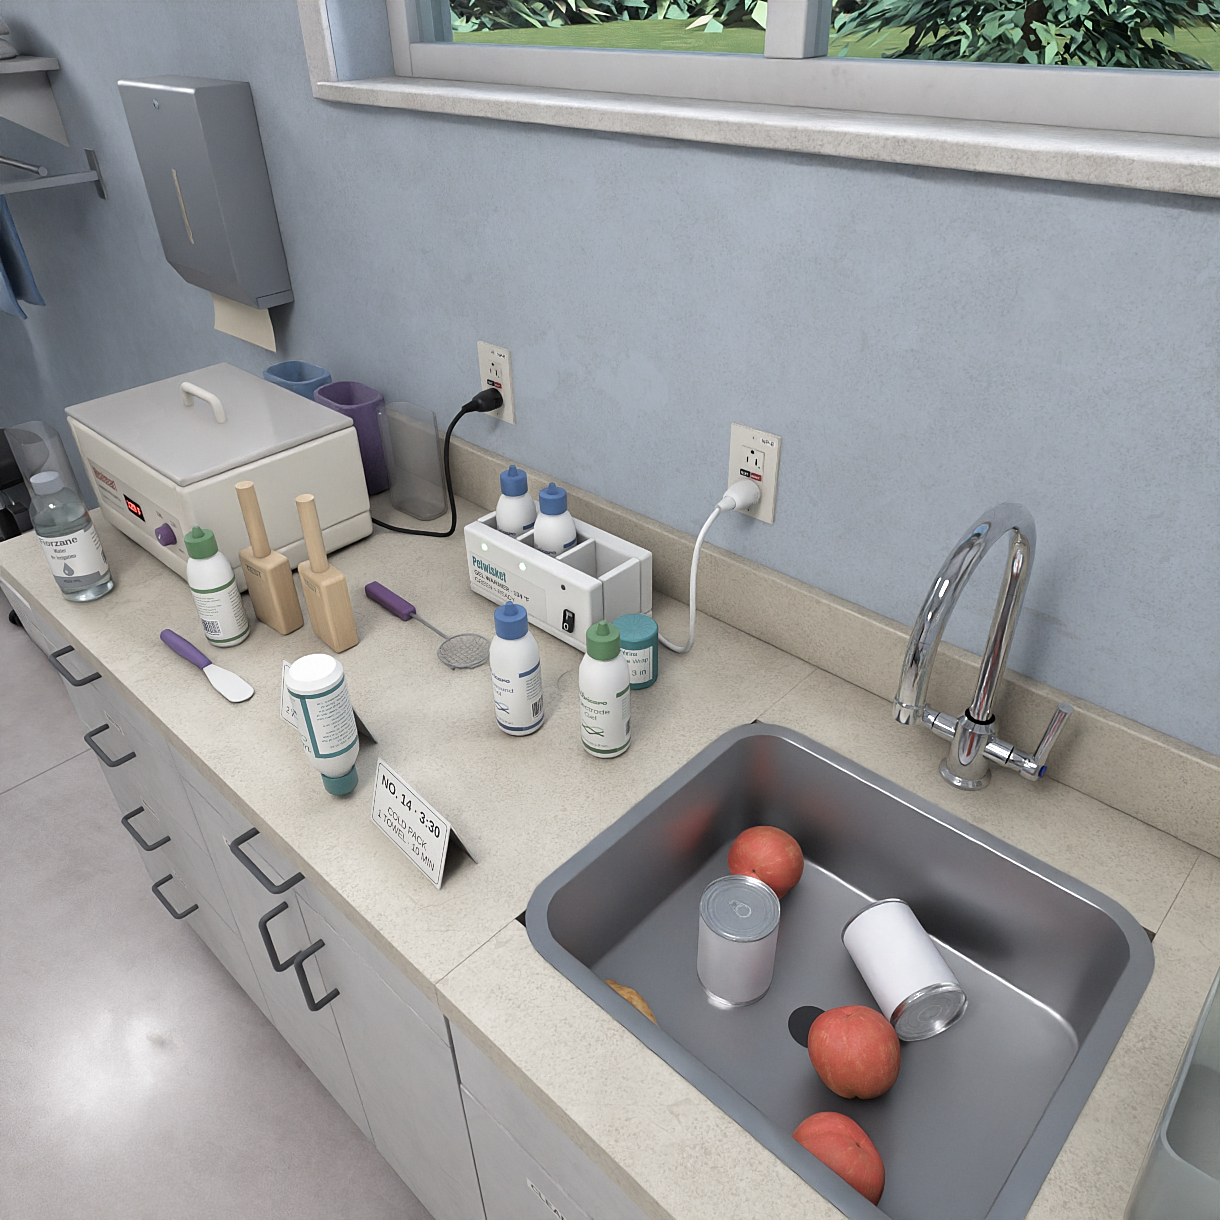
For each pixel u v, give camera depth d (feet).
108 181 6.768
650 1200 2.240
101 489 4.778
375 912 2.913
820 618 3.741
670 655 3.962
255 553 3.991
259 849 3.832
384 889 2.985
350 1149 5.198
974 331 2.891
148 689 3.857
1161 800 3.055
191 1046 5.723
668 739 3.532
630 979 3.298
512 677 3.386
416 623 4.202
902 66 3.017
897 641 3.524
